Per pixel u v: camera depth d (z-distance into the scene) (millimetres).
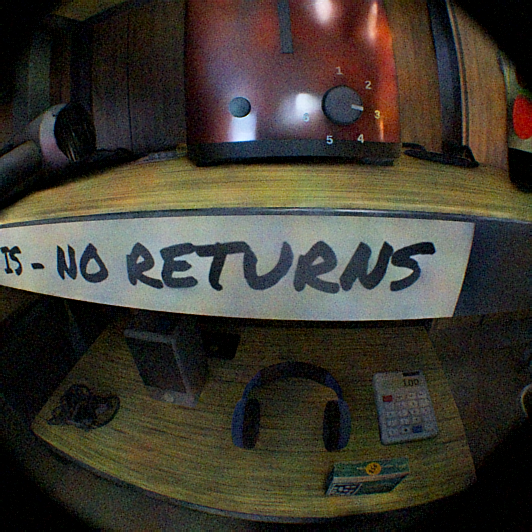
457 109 370
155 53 433
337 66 139
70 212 109
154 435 370
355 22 125
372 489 246
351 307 101
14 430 394
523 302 88
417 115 412
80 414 338
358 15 123
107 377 481
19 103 387
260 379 459
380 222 87
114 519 278
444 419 337
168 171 193
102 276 115
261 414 415
